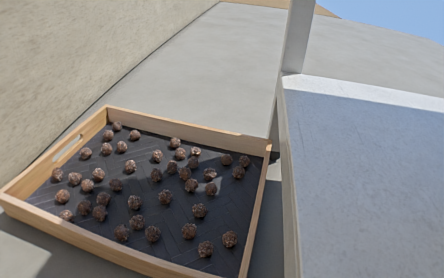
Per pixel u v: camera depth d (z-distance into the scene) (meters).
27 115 0.492
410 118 0.403
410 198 0.239
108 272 0.348
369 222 0.212
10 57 0.428
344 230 0.204
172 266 0.316
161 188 0.500
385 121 0.384
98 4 0.712
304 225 0.208
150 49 1.212
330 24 2.637
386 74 1.370
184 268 0.316
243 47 1.472
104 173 0.511
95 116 0.612
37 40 0.493
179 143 0.612
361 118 0.384
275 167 0.621
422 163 0.294
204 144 0.641
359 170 0.277
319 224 0.210
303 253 0.184
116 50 0.882
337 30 2.372
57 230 0.353
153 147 0.608
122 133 0.640
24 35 0.454
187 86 0.960
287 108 0.388
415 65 1.675
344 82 0.510
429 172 0.279
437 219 0.214
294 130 0.338
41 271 0.328
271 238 0.446
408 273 0.167
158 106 0.814
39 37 0.498
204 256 0.372
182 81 0.994
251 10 2.796
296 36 0.485
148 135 0.647
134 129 0.662
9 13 0.411
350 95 0.456
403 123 0.384
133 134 0.609
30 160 0.509
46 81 0.543
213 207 0.475
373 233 0.201
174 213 0.452
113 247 0.325
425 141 0.342
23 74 0.467
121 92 0.871
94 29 0.718
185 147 0.623
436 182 0.263
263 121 0.800
